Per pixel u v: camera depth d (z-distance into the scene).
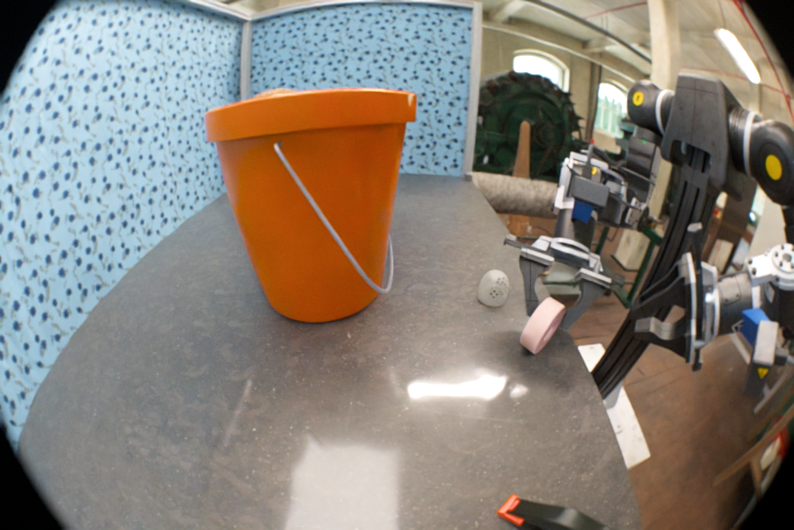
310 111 0.192
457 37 0.736
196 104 0.576
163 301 0.354
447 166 1.008
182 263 0.456
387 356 0.318
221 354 0.290
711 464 0.366
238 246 0.522
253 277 0.434
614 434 0.198
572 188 0.242
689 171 0.233
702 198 0.213
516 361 0.310
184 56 0.436
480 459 0.205
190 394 0.229
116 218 0.366
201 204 0.712
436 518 0.155
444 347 0.332
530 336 0.294
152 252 0.487
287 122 0.192
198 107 0.589
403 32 0.732
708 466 0.371
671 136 0.240
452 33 0.729
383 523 0.151
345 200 0.266
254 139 0.205
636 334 0.204
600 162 0.288
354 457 0.207
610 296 1.699
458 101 0.871
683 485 0.391
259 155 0.215
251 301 0.383
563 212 0.307
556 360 0.306
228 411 0.225
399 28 0.723
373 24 0.716
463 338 0.345
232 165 0.229
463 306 0.399
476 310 0.392
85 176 0.246
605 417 0.221
